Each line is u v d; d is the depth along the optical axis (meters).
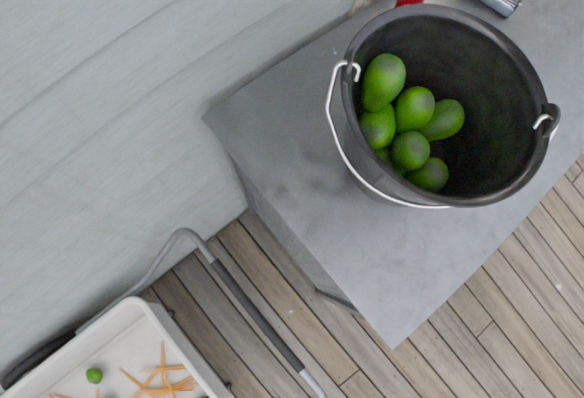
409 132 0.562
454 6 0.802
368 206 0.686
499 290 1.850
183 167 0.943
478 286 1.852
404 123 0.590
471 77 0.563
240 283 1.821
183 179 0.995
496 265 1.879
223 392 1.344
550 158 0.724
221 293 1.808
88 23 0.384
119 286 1.450
